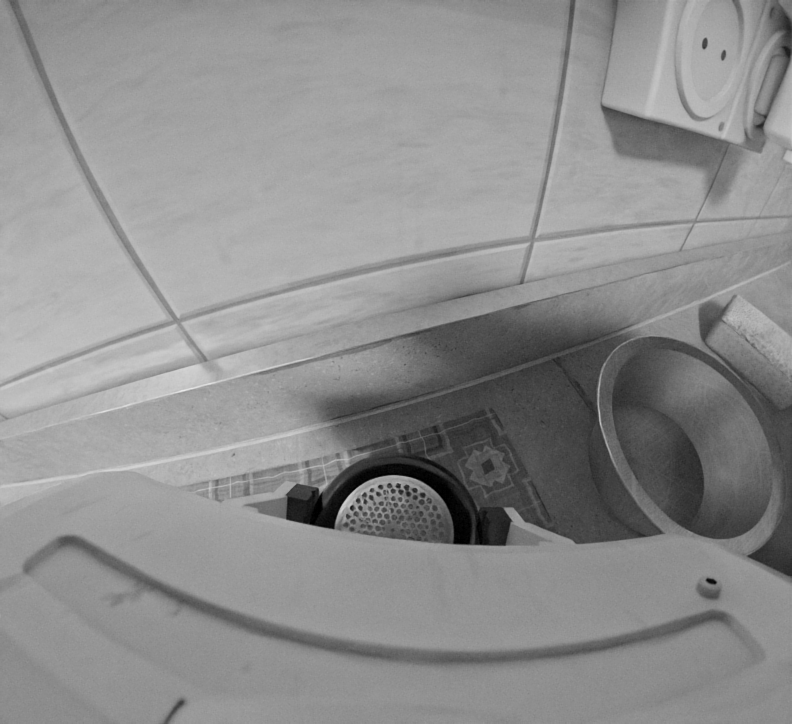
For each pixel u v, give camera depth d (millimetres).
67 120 59
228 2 55
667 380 168
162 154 83
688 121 87
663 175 144
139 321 127
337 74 82
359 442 193
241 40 65
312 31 70
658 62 68
